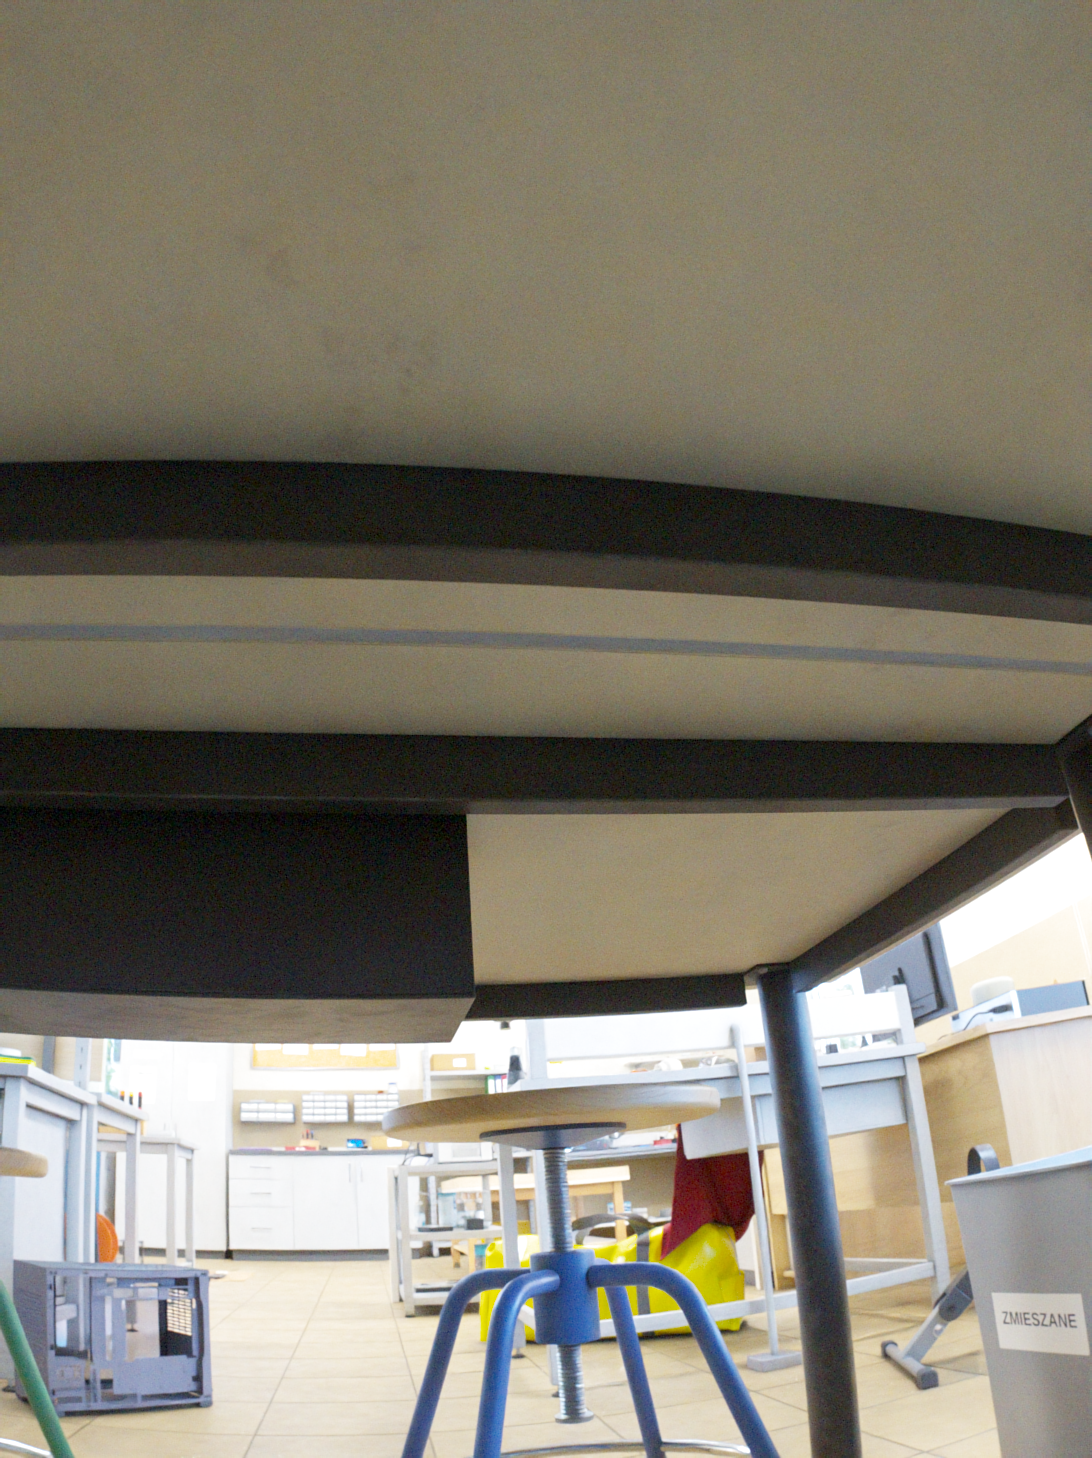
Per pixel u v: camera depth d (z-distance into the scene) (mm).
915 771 551
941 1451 990
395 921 502
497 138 220
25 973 452
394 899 508
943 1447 1005
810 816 660
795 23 190
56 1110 2101
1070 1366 720
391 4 184
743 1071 2107
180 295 255
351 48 193
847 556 342
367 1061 7804
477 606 411
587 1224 2651
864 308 274
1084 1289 726
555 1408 1618
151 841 500
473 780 502
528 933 871
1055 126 209
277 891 499
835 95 208
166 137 208
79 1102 2303
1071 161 219
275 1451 1309
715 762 531
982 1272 890
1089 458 337
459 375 295
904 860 772
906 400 311
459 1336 2673
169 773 476
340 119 211
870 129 217
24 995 458
